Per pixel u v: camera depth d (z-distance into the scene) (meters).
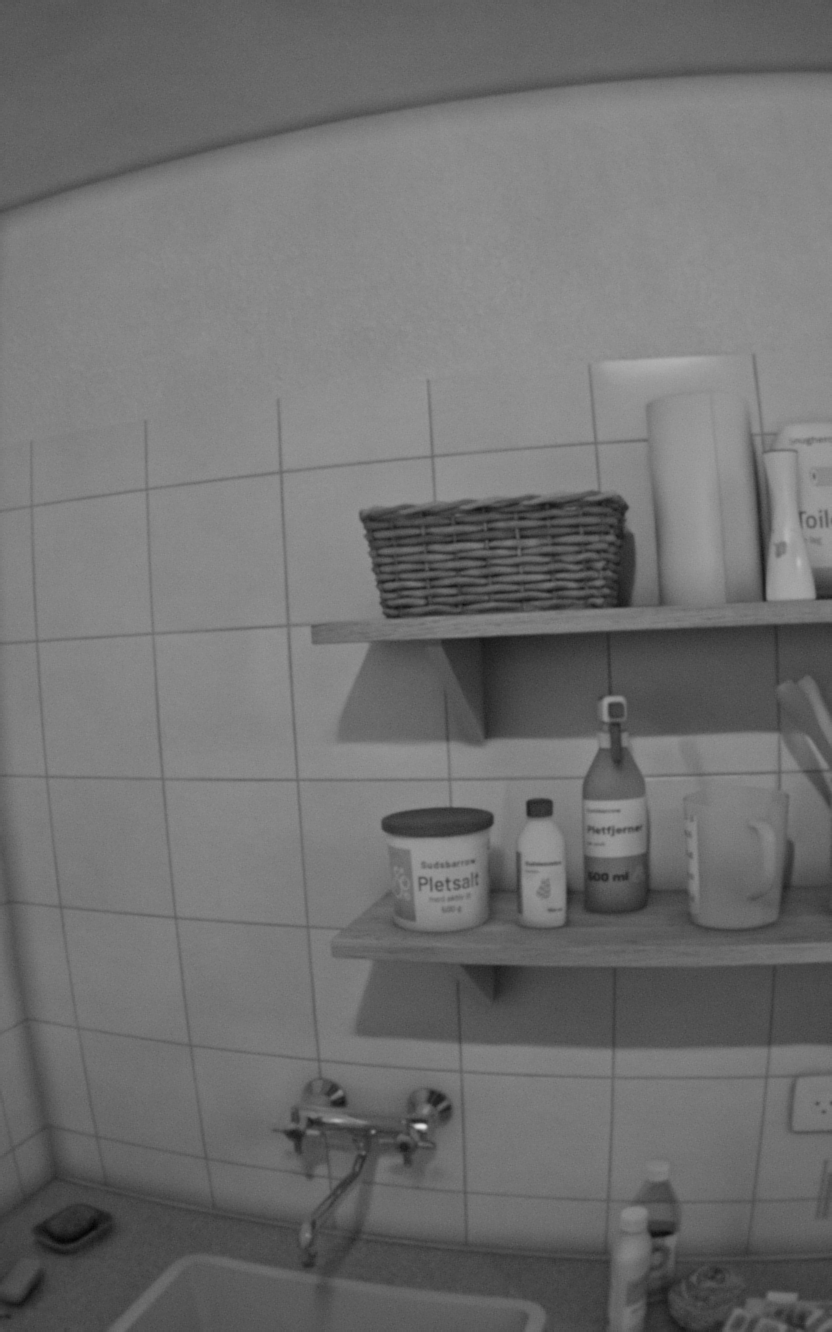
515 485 1.224
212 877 1.379
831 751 1.019
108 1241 1.313
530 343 1.206
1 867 1.481
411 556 1.068
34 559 1.438
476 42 1.050
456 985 1.283
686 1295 1.024
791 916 1.030
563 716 1.223
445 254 1.230
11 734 1.469
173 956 1.407
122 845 1.420
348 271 1.270
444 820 1.120
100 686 1.414
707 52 1.045
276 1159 1.382
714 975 1.182
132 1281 1.208
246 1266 1.259
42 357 1.419
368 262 1.261
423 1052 1.302
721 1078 1.184
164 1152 1.442
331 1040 1.341
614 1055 1.225
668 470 1.046
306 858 1.335
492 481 1.232
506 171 1.198
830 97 1.060
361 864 1.312
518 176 1.194
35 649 1.446
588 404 1.190
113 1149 1.472
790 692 1.036
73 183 1.369
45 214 1.410
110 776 1.419
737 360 1.132
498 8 0.969
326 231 1.275
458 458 1.243
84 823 1.438
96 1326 1.090
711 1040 1.186
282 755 1.336
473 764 1.260
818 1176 1.147
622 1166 1.228
